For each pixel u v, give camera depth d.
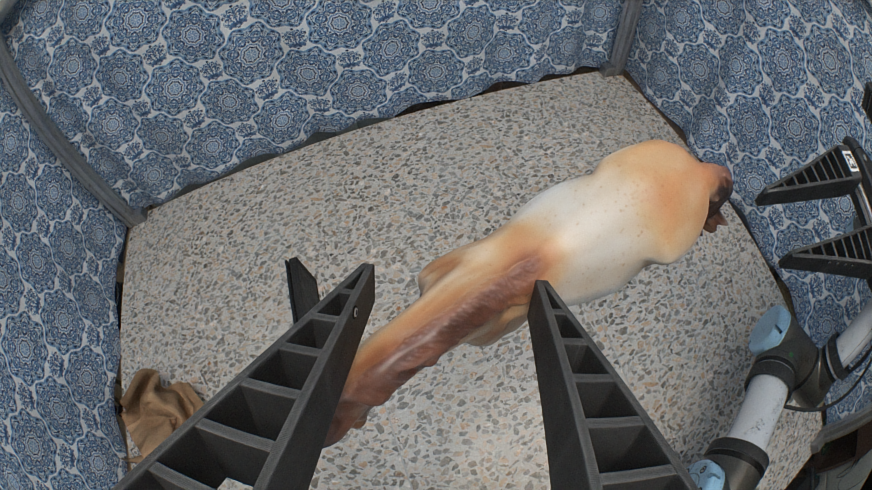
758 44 0.383
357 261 0.602
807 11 0.233
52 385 0.341
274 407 0.067
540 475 0.413
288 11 0.506
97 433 0.394
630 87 0.771
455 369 0.501
